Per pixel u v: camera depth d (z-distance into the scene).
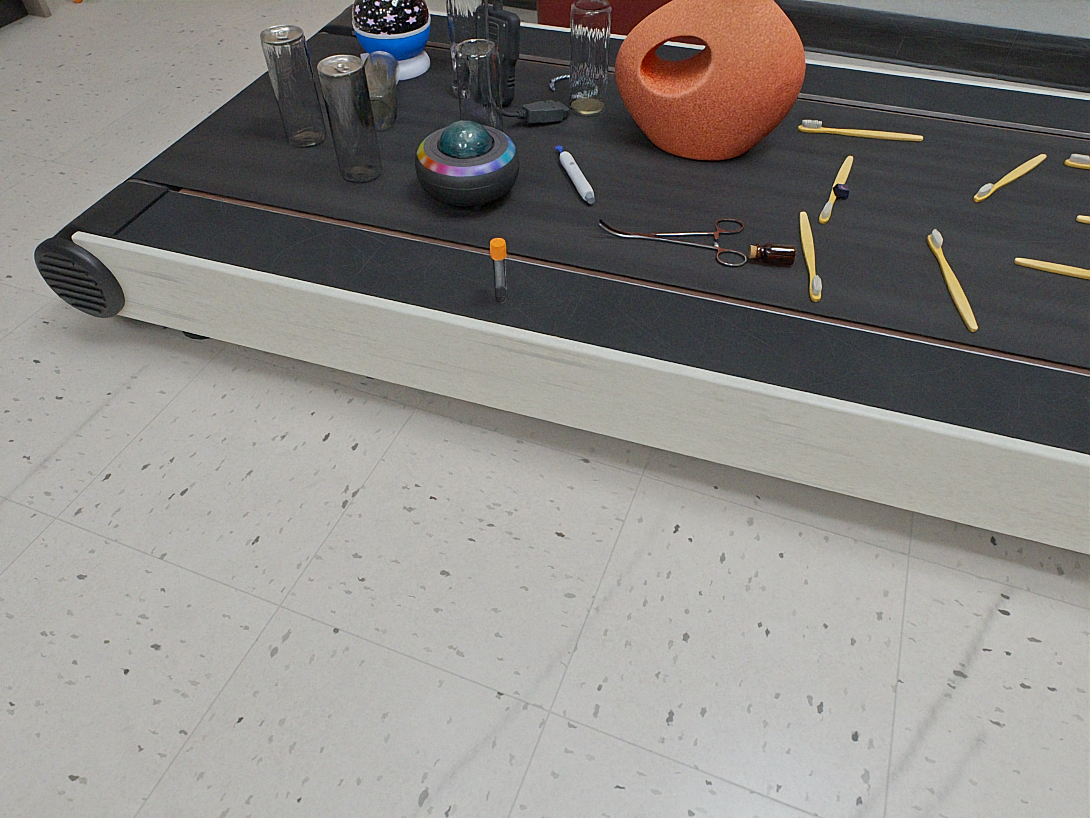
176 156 1.102
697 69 1.006
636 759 0.710
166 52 1.742
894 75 1.251
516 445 0.963
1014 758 0.709
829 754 0.712
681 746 0.718
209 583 0.835
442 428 0.982
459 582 0.834
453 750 0.717
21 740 0.725
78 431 0.982
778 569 0.843
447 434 0.976
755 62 0.970
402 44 1.212
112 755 0.715
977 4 1.557
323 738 0.725
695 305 0.869
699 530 0.877
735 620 0.803
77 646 0.787
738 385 0.785
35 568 0.849
